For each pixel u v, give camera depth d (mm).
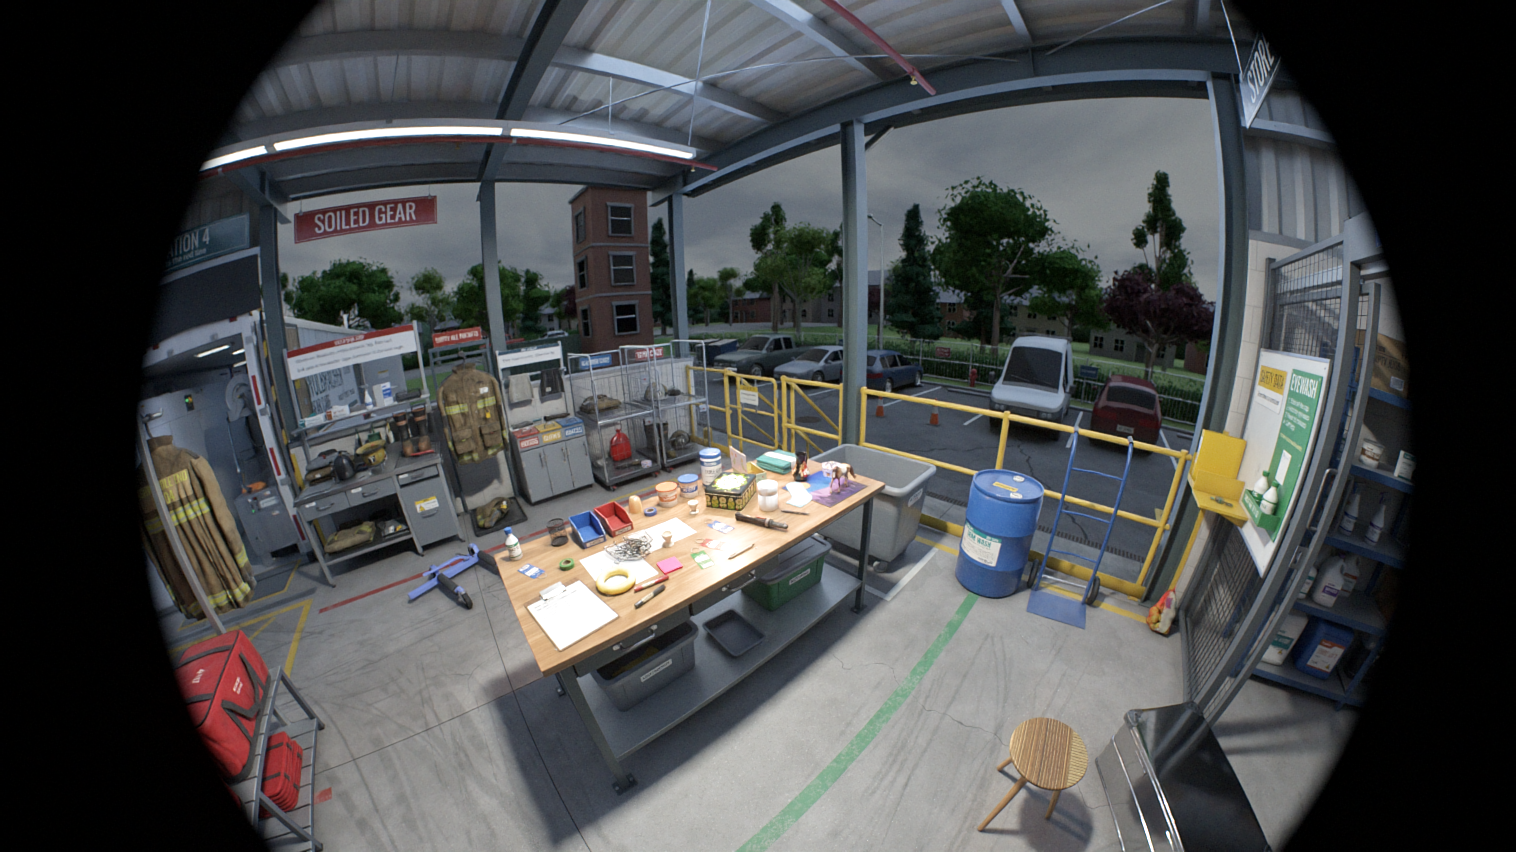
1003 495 2221
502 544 3081
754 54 2290
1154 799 770
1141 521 2034
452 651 1880
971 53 2027
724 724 1647
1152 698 1388
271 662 1311
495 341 3572
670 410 5358
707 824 1182
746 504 1932
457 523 3006
